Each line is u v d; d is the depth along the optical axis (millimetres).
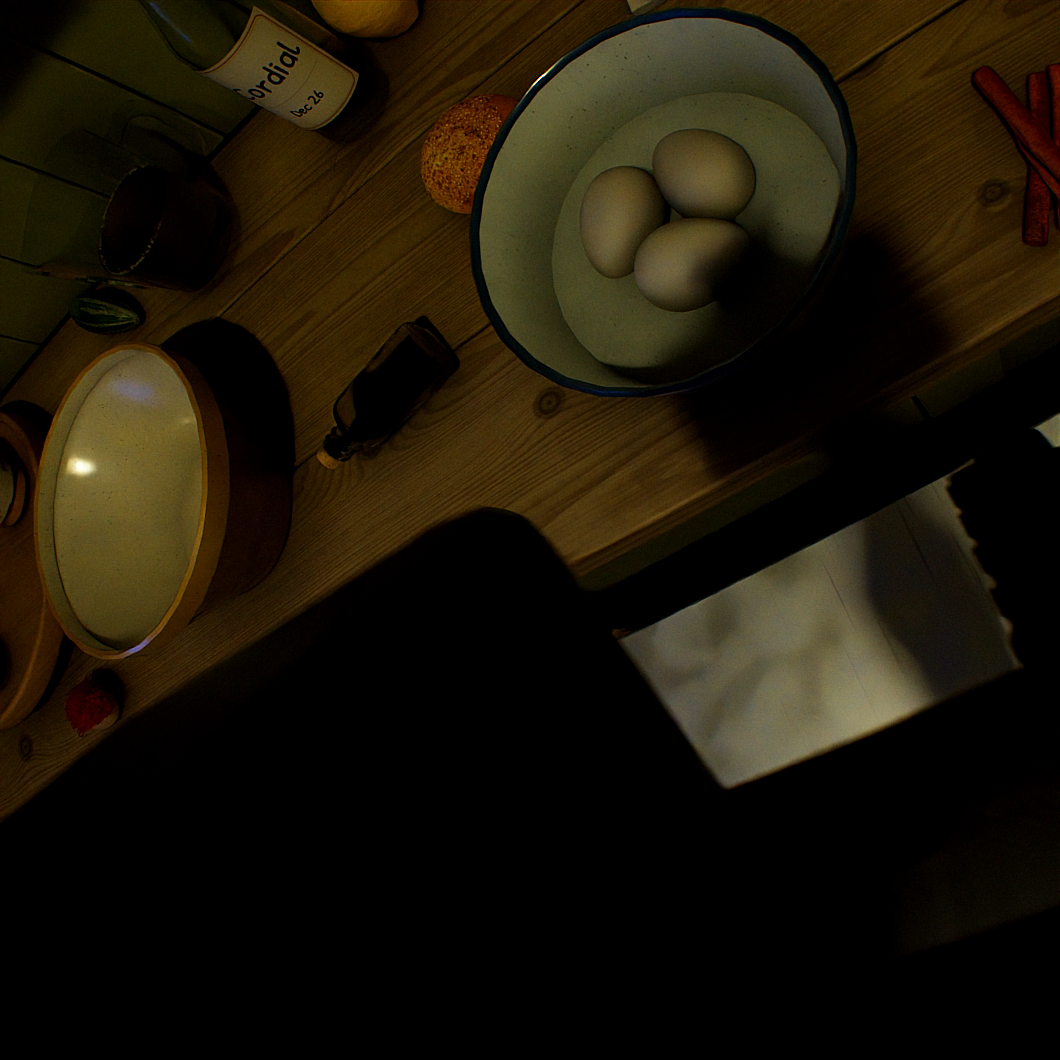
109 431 573
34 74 517
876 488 730
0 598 707
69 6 484
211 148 644
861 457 570
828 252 325
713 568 787
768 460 397
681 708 488
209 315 630
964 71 355
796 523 737
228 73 467
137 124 593
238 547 495
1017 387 585
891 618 430
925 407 513
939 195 359
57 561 560
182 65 563
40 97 536
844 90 386
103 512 583
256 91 488
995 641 402
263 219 607
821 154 383
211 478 457
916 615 424
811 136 387
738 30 361
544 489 457
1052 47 334
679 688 490
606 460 439
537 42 488
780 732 456
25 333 747
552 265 459
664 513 420
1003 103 333
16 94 525
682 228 378
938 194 360
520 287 436
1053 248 332
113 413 566
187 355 640
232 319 614
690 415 416
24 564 686
